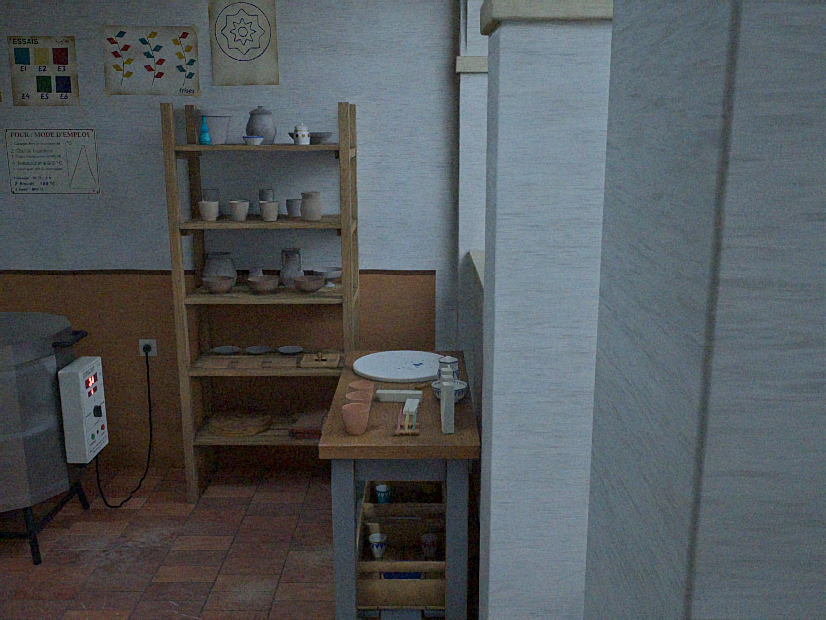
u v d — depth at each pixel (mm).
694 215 509
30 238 3856
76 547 3338
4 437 3071
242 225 3438
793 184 468
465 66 3573
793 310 484
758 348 490
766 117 460
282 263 3808
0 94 3708
